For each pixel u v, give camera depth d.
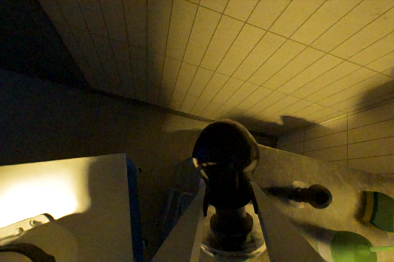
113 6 0.596
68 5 0.624
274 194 0.481
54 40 0.790
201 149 0.140
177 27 0.629
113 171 0.522
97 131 1.240
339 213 0.514
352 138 0.894
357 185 0.546
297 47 0.619
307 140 1.160
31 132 1.154
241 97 0.989
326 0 0.468
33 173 0.479
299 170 0.511
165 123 1.354
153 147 1.303
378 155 0.775
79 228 0.479
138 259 0.872
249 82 0.852
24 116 1.162
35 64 1.055
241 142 0.135
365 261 0.401
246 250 0.135
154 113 1.350
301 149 1.189
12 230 0.441
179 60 0.793
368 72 0.666
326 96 0.846
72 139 1.198
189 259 0.095
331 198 0.408
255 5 0.512
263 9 0.518
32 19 0.720
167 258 0.098
